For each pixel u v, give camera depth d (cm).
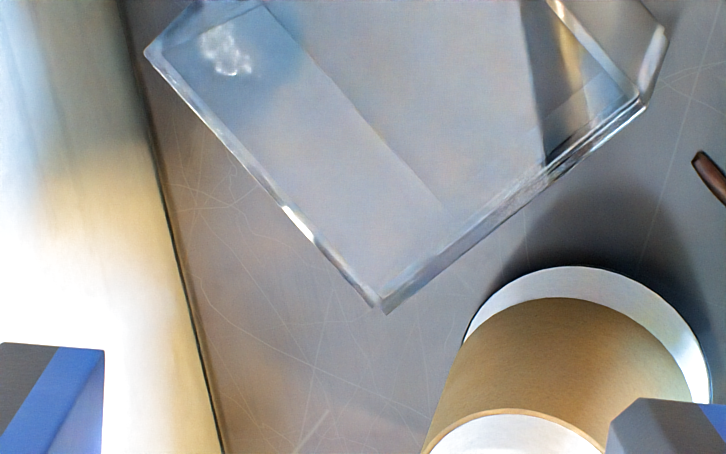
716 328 36.6
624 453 9.5
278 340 40.2
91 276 36.5
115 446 36.7
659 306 34.9
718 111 34.8
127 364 37.8
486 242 37.5
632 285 35.1
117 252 37.9
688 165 35.4
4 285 32.6
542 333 32.1
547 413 28.8
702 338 36.7
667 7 34.3
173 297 40.9
